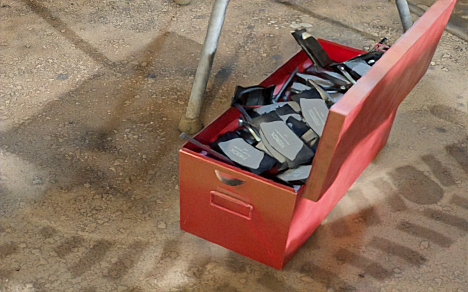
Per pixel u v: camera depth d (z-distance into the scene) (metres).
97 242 1.379
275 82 1.495
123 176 1.549
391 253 1.389
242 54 2.016
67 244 1.370
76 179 1.533
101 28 2.116
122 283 1.294
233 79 1.901
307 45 1.526
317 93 1.309
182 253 1.366
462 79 1.964
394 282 1.324
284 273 1.334
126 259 1.346
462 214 1.493
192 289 1.290
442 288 1.315
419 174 1.600
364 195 1.531
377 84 1.049
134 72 1.910
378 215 1.480
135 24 2.145
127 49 2.013
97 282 1.293
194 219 1.366
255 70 1.946
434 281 1.330
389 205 1.508
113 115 1.739
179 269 1.330
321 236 1.421
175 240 1.394
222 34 2.111
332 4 2.324
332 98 1.427
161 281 1.303
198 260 1.352
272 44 2.073
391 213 1.487
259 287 1.302
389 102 1.251
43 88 1.827
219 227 1.339
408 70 1.252
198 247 1.381
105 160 1.592
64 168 1.562
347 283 1.318
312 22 2.207
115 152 1.618
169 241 1.391
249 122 1.327
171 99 1.809
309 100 1.306
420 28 1.204
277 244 1.279
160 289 1.286
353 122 1.040
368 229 1.444
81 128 1.688
